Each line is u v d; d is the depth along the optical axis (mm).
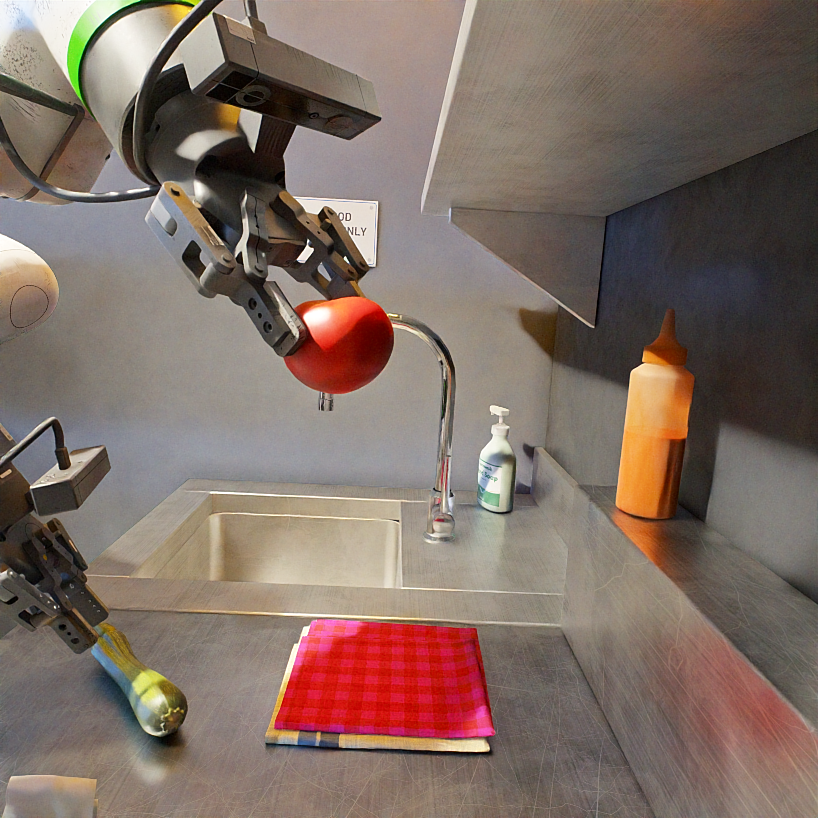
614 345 866
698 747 401
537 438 1227
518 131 502
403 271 1163
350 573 1185
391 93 1107
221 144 344
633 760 500
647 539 535
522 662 651
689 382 567
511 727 549
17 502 501
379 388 1203
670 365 572
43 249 1144
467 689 581
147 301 1165
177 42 321
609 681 561
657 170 610
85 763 481
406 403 1209
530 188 735
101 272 1153
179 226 314
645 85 386
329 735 517
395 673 605
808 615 411
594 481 923
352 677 595
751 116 434
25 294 558
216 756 496
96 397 1195
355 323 325
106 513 1238
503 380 1204
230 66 284
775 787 322
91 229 1139
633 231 816
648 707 477
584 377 996
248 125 347
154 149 359
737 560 499
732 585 451
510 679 620
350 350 324
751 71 356
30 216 1133
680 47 329
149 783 465
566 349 1108
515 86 400
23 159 439
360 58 1096
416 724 530
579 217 918
